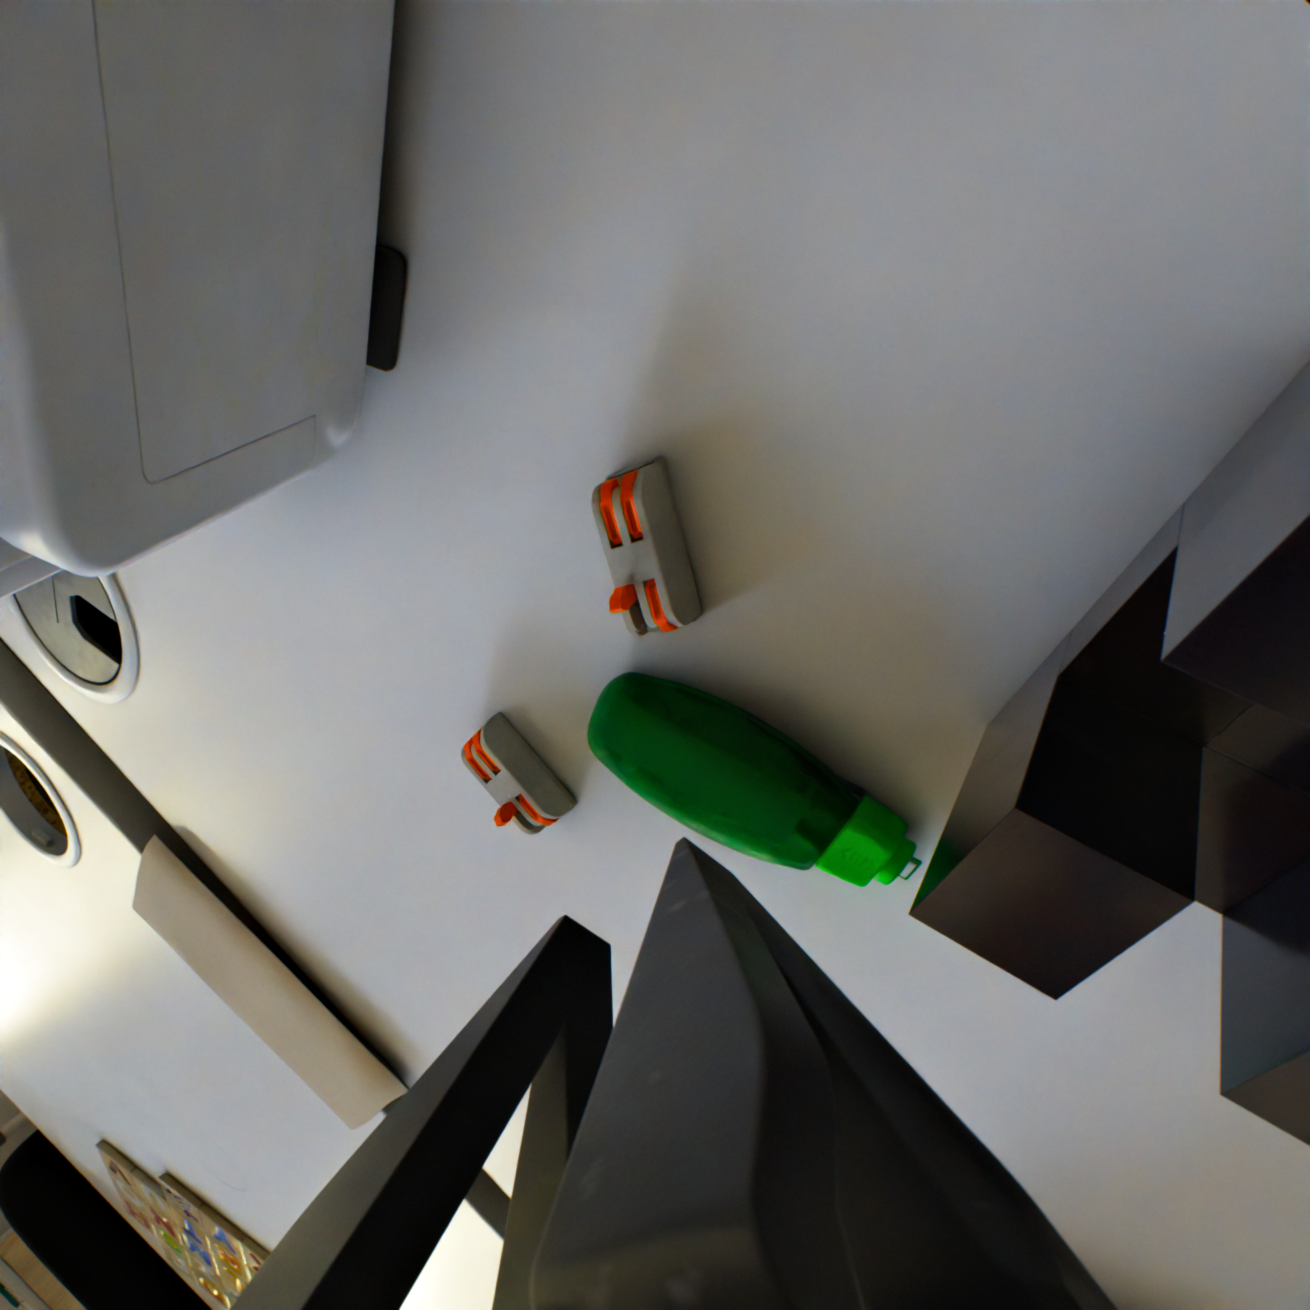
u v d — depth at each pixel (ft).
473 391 0.688
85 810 1.503
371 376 0.733
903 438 0.542
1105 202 0.440
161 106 0.432
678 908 0.311
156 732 1.266
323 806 1.128
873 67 0.460
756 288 0.543
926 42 0.444
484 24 0.548
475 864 1.018
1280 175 0.403
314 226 0.569
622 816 0.848
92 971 1.980
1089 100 0.424
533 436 0.681
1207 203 0.421
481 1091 0.357
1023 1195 0.247
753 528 0.624
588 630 0.752
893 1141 0.259
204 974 1.566
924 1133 0.260
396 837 1.076
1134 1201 0.760
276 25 0.472
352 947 1.290
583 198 0.569
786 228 0.518
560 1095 0.389
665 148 0.530
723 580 0.659
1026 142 0.444
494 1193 1.537
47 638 1.289
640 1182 0.187
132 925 1.678
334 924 1.282
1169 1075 0.677
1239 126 0.402
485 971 1.128
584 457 0.667
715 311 0.562
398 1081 1.390
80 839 1.588
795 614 0.642
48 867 1.766
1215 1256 0.745
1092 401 0.484
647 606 0.655
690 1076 0.207
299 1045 1.505
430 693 0.903
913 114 0.461
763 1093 0.178
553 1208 0.209
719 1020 0.218
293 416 0.642
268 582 0.949
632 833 0.853
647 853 0.856
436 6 0.557
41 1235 3.584
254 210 0.516
